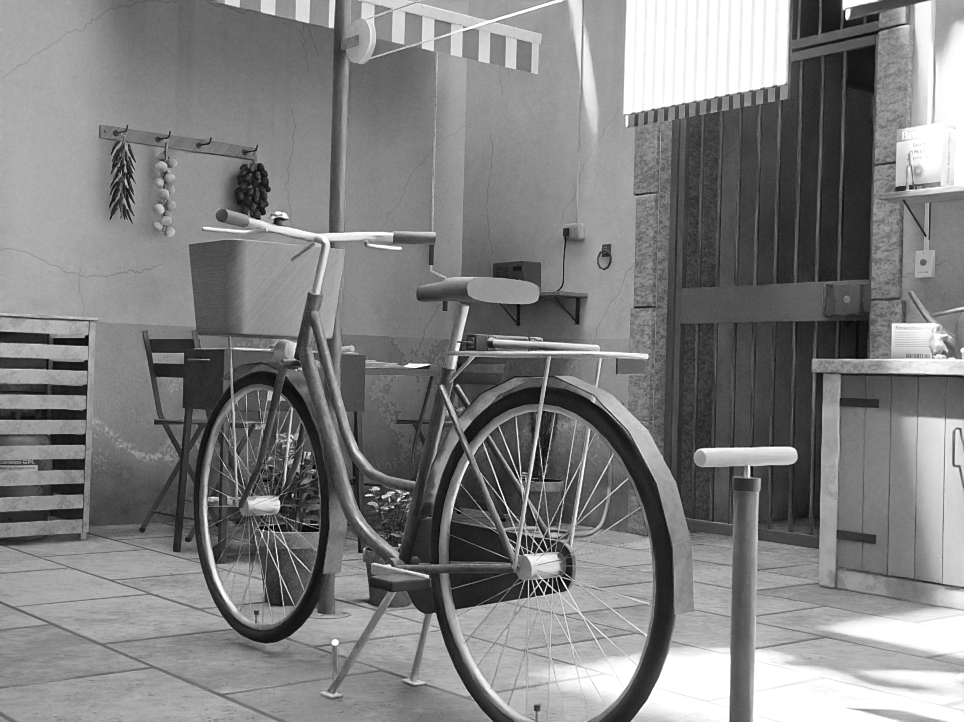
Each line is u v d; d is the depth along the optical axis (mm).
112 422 5880
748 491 2020
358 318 6704
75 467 5456
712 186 6232
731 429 5746
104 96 5846
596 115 6340
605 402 2381
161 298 6023
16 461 5255
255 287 3211
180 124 6076
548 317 6565
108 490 5871
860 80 9208
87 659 3182
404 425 6892
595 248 6318
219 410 3512
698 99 2773
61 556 4888
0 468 5244
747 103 2682
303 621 3180
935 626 3946
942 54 4916
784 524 6650
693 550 5531
